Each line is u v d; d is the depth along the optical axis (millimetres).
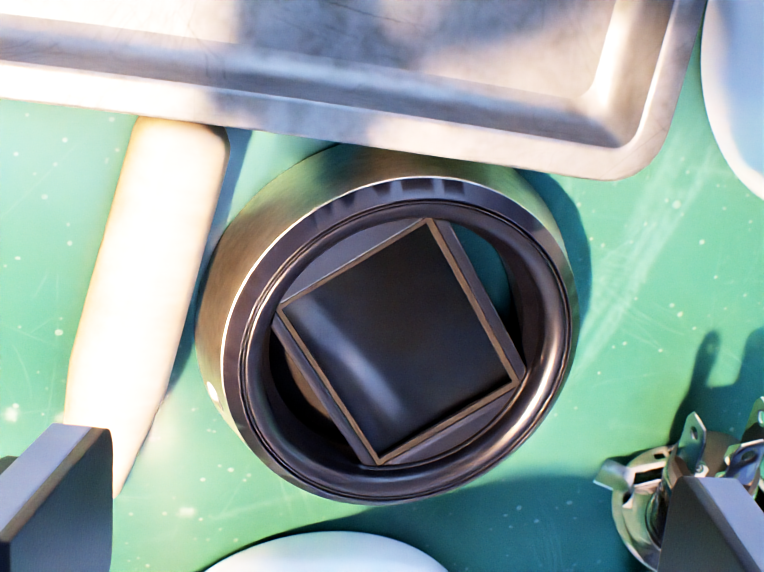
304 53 203
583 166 206
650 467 253
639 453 258
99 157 210
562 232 229
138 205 198
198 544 253
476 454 230
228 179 215
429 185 202
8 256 217
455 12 203
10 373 228
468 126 200
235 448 242
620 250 233
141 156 196
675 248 234
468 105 208
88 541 124
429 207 203
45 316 223
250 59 202
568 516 263
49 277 220
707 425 257
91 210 215
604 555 271
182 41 199
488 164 214
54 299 222
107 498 132
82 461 119
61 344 226
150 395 214
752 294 242
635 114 205
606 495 262
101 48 196
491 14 204
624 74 209
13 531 98
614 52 209
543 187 224
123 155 211
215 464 244
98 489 127
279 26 201
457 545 263
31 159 209
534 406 225
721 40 205
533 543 266
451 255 214
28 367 228
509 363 226
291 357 218
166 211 197
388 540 255
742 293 242
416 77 207
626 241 232
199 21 198
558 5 205
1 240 215
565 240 230
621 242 232
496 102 210
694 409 254
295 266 205
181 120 193
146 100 190
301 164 214
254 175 216
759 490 244
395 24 203
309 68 204
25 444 236
